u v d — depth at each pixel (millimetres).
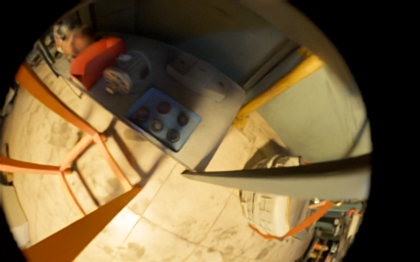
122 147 583
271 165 495
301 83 306
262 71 408
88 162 526
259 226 446
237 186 188
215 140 496
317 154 515
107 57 340
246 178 136
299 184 67
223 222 649
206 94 495
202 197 641
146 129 435
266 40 252
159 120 451
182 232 590
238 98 568
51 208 393
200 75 450
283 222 340
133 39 489
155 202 584
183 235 588
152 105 452
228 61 512
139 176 585
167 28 433
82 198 488
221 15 239
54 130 469
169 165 626
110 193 540
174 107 472
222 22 282
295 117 503
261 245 696
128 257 493
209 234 620
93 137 429
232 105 548
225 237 639
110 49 312
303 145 596
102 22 345
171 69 452
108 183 542
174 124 462
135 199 564
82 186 498
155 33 495
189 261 567
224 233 641
